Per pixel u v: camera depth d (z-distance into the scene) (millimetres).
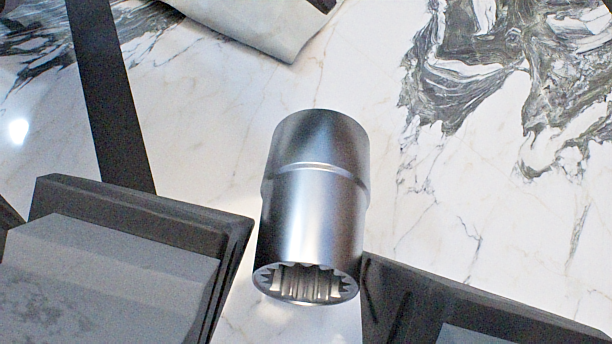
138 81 218
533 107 241
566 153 233
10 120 202
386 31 248
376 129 224
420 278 67
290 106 223
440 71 243
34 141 200
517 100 242
